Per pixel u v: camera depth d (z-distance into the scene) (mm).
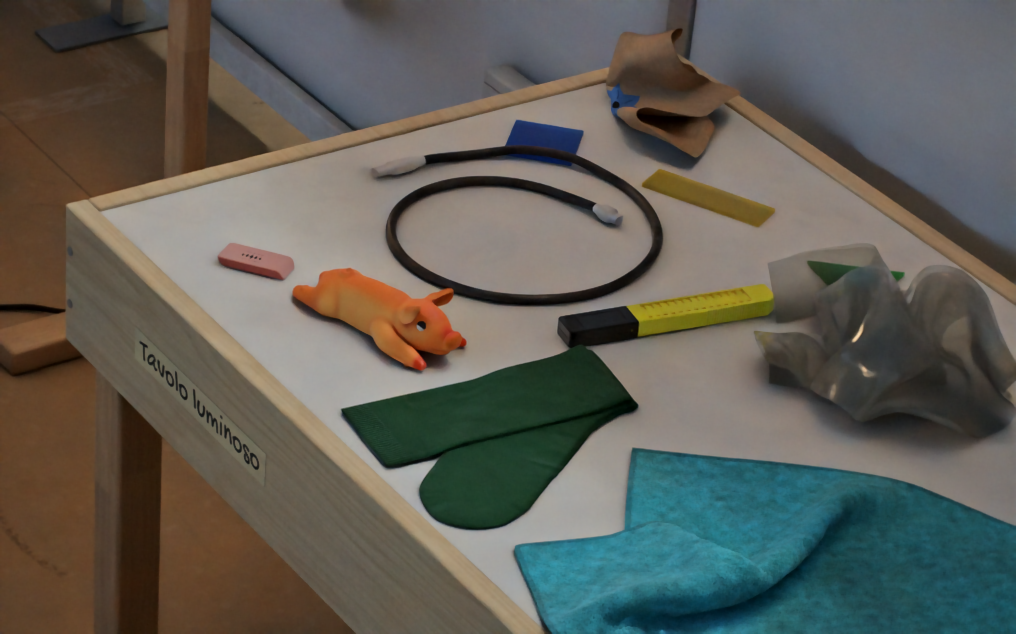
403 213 2473
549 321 2350
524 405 2231
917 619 2054
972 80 2534
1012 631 2050
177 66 3103
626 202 2519
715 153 2604
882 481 2188
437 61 3232
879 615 2054
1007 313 2416
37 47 3782
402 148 2566
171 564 2897
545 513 2132
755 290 2385
